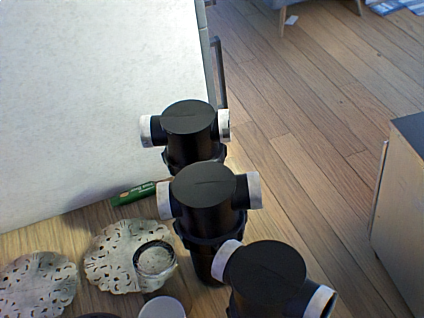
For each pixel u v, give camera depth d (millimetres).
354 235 2103
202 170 825
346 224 2148
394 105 2691
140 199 1125
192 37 952
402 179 1573
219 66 1066
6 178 1000
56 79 902
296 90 2859
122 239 1028
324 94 2812
